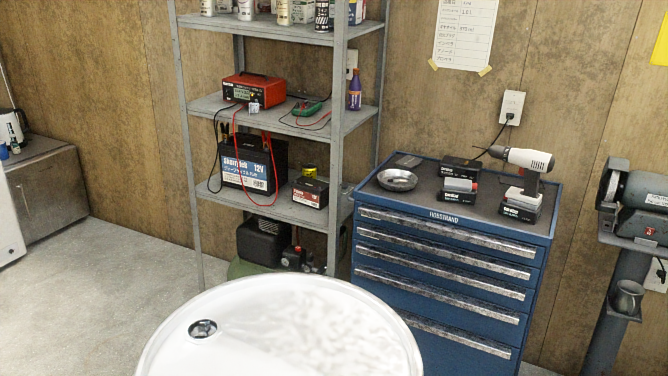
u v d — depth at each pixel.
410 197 1.766
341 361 1.160
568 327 2.148
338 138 1.780
